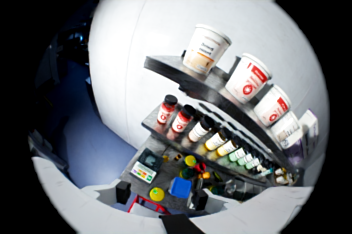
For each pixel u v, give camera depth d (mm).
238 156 415
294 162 201
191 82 185
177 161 813
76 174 650
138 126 951
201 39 157
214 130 593
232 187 741
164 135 419
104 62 556
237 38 241
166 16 259
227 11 160
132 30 338
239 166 458
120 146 1429
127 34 361
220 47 160
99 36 374
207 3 158
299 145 148
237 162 476
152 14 255
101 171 978
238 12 138
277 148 183
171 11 233
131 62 498
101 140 1304
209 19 225
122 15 250
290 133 168
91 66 638
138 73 540
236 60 312
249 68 160
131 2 173
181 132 471
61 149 649
